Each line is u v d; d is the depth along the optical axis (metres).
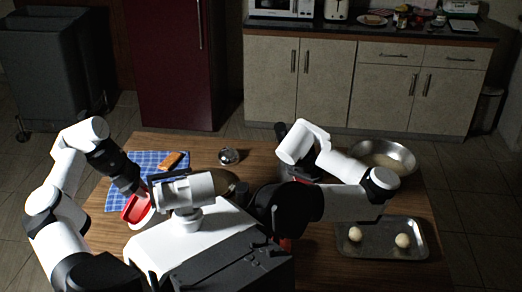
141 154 1.811
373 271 1.332
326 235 1.453
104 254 0.845
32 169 3.115
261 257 0.829
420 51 3.077
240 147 1.867
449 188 3.022
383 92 3.276
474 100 3.229
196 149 1.850
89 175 3.074
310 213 0.970
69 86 3.104
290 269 0.832
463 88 3.189
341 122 3.453
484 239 2.627
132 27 3.077
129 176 1.247
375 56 3.133
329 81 3.276
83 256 0.848
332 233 1.460
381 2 3.427
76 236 0.906
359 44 3.115
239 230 0.897
